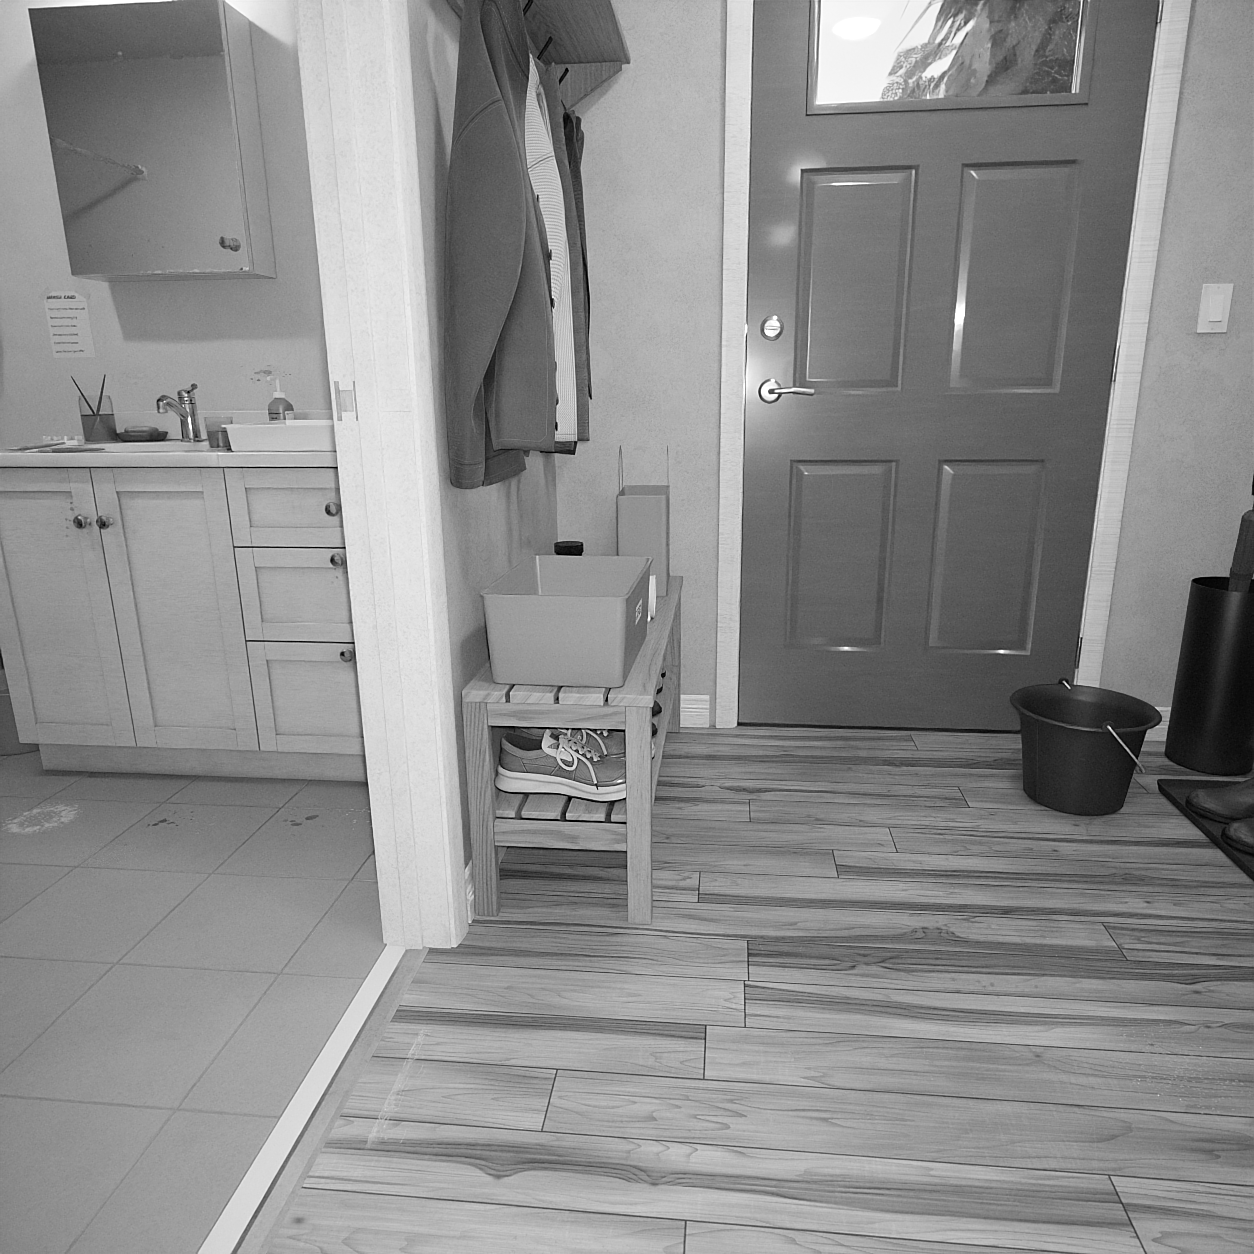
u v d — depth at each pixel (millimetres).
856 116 2209
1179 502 2367
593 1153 1187
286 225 2416
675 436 2457
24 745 2506
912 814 2109
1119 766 2038
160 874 1880
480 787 1647
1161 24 2086
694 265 2337
